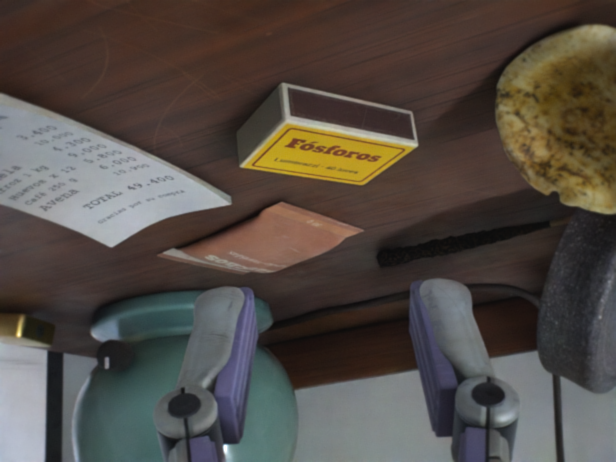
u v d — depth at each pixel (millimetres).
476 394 129
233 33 200
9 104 209
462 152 291
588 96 222
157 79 217
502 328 553
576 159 233
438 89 241
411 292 162
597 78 215
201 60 210
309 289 472
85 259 368
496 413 126
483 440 122
